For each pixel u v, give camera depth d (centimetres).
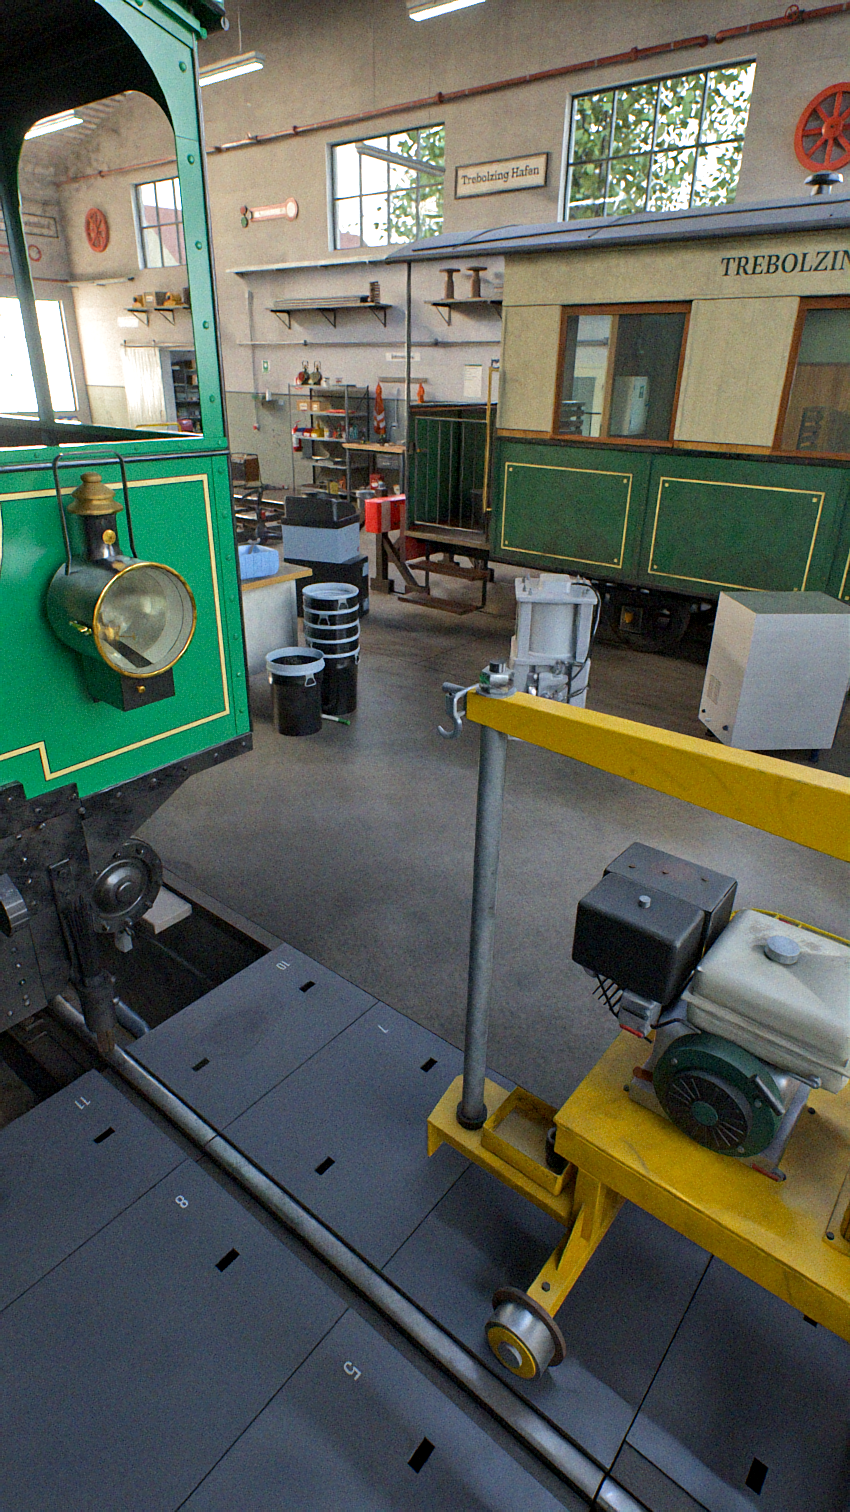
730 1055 158.5
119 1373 170.2
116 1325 178.7
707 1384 170.1
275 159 1225.1
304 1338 176.9
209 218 208.7
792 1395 168.5
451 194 1064.8
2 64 240.0
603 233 491.7
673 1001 177.1
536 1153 195.4
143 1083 238.9
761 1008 154.8
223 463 233.4
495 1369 172.0
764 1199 160.2
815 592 445.2
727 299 459.5
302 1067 245.4
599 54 900.9
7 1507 150.0
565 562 579.7
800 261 431.6
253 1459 157.2
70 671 214.8
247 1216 202.1
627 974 169.1
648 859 188.0
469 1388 169.6
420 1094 236.9
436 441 666.1
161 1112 232.7
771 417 464.3
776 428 467.7
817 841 121.7
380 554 753.8
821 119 795.8
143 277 1499.9
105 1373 170.2
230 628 252.4
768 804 124.8
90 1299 183.6
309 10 1108.6
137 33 183.8
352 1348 175.3
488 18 963.4
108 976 241.4
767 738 433.7
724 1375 171.7
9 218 260.1
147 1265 190.7
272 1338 176.8
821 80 786.0
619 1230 200.3
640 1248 196.3
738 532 497.1
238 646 256.9
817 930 195.0
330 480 1094.6
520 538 596.9
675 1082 163.2
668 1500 152.9
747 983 157.5
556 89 941.1
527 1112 206.0
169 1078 240.7
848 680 422.4
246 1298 184.3
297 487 1348.9
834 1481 155.5
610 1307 183.8
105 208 1504.6
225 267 1361.6
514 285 536.7
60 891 229.5
